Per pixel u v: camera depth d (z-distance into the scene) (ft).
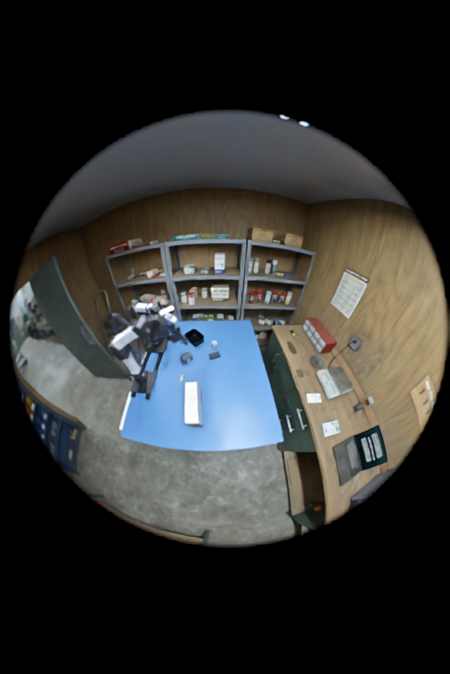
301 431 2.386
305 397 2.575
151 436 1.808
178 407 2.400
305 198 3.069
